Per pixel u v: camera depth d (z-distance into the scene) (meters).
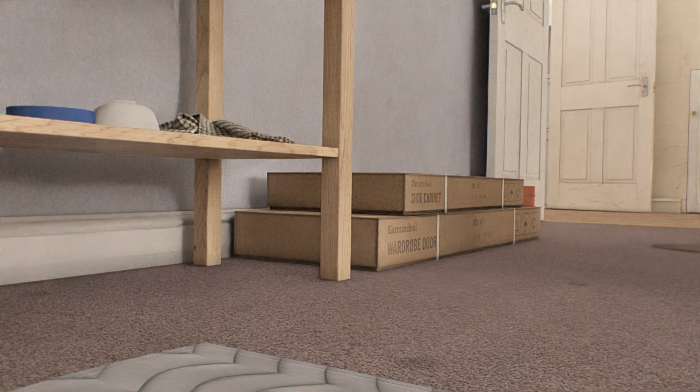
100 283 1.195
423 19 2.564
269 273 1.365
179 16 1.512
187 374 0.631
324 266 1.286
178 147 0.993
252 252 1.598
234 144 1.019
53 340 0.766
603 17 5.366
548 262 1.650
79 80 1.298
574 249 2.011
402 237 1.492
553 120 5.684
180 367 0.655
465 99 2.938
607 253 1.904
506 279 1.334
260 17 1.750
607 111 5.354
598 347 0.776
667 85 5.276
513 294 1.149
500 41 2.899
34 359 0.684
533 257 1.762
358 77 2.173
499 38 2.886
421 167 2.585
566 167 5.604
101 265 1.332
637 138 5.185
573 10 5.551
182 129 1.267
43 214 1.241
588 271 1.485
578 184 5.526
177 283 1.210
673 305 1.067
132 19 1.401
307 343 0.772
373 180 1.516
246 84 1.711
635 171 5.197
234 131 1.208
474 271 1.452
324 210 1.284
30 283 1.182
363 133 2.209
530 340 0.806
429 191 1.584
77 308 0.960
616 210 5.299
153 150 1.104
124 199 1.397
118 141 0.866
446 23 2.745
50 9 1.242
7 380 0.612
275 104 1.813
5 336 0.782
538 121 3.493
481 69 3.089
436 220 1.642
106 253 1.341
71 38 1.281
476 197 1.862
